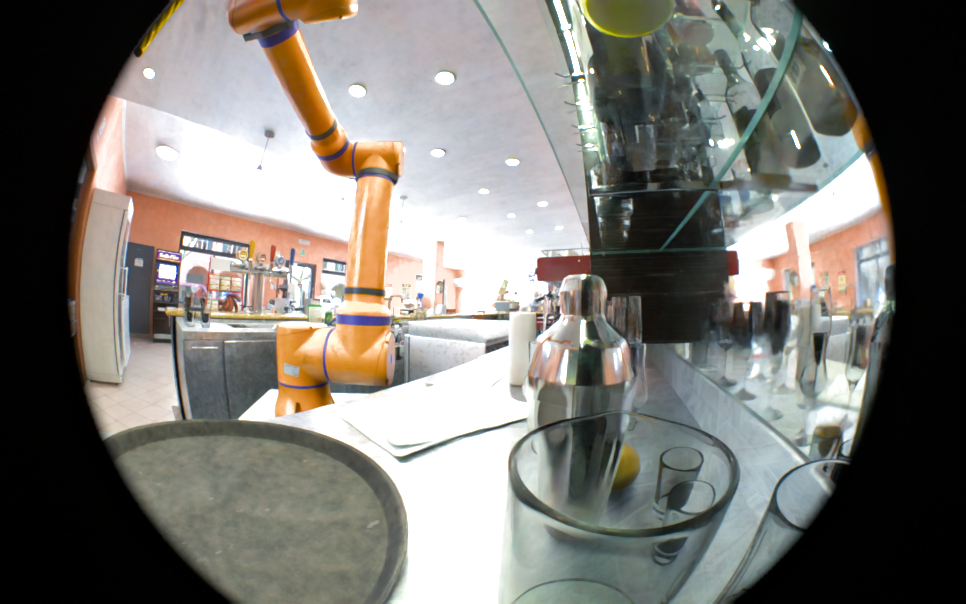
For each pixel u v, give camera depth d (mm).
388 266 9819
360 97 1441
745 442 171
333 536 138
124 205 1177
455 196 3155
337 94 1380
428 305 7691
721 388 274
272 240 5875
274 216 5280
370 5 802
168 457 127
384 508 188
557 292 1689
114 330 1058
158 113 1292
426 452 315
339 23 867
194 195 3514
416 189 2947
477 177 2653
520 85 1387
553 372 175
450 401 518
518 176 2602
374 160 755
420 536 163
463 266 13032
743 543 78
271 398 745
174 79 719
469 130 1868
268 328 1355
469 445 342
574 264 1447
